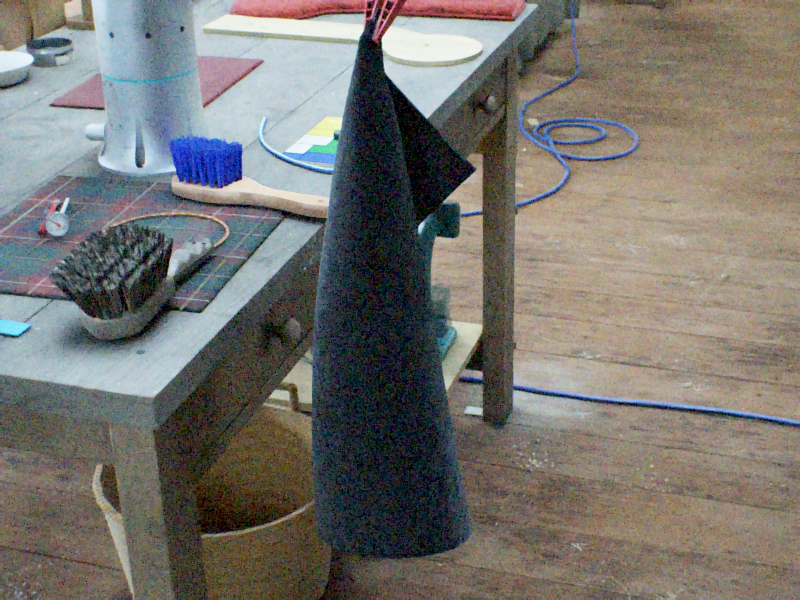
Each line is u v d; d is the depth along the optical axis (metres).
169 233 1.548
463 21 2.388
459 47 2.202
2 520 2.521
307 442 2.359
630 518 2.475
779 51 5.199
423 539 1.302
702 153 4.202
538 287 3.366
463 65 2.141
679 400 2.850
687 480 2.581
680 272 3.422
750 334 3.110
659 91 4.784
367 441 1.294
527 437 2.735
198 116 1.751
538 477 2.603
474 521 2.478
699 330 3.134
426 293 1.277
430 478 1.294
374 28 1.177
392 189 1.222
